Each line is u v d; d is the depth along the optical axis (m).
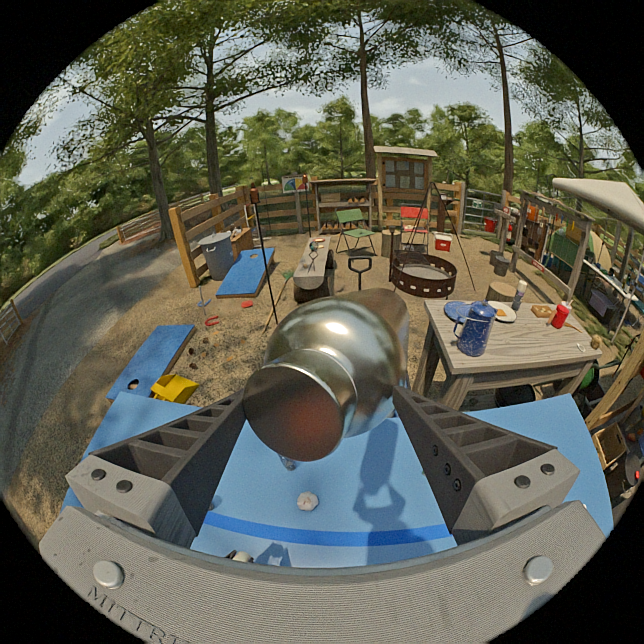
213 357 2.362
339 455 0.622
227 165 49.051
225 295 3.303
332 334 0.115
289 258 4.378
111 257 7.595
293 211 5.548
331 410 0.084
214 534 0.433
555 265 3.803
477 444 0.054
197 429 0.077
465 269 3.627
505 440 0.052
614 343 1.707
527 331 0.949
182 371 2.217
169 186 36.133
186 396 1.909
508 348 0.879
